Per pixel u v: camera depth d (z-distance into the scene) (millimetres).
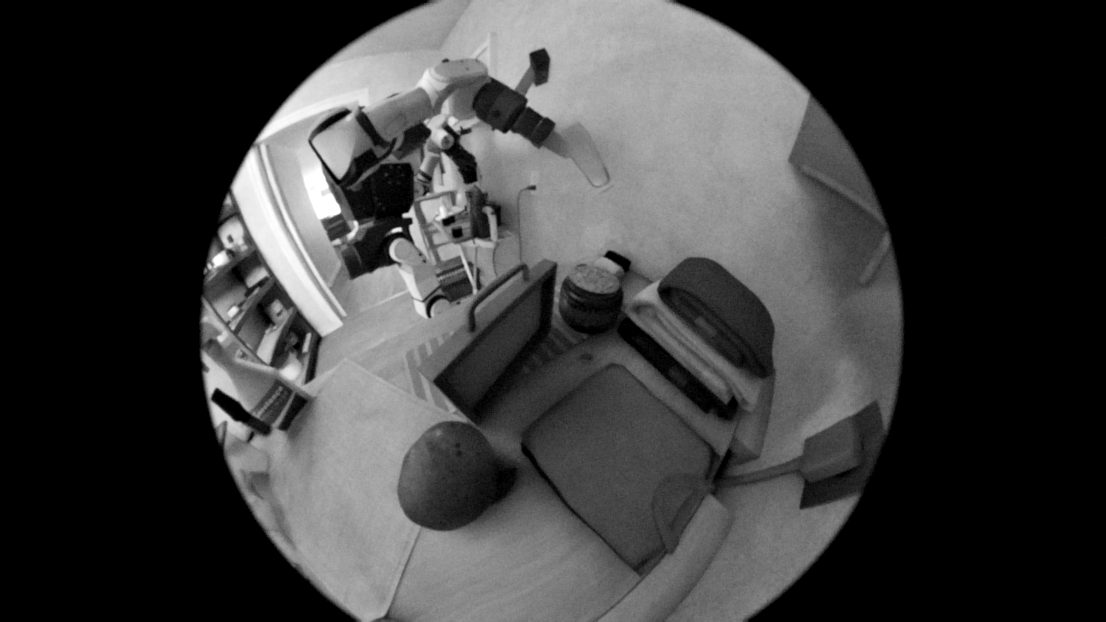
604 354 368
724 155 253
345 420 231
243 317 452
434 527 116
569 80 373
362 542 115
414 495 115
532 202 848
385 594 75
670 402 297
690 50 135
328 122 101
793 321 278
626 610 94
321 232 2070
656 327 309
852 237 113
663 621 73
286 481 120
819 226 166
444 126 527
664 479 193
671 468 201
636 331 371
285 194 1016
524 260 1166
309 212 1675
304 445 177
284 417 170
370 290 2059
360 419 239
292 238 895
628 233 562
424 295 784
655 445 222
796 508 81
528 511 189
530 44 331
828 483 62
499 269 1558
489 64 462
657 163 379
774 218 239
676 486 186
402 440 231
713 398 268
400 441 229
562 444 218
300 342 1191
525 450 234
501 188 991
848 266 138
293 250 902
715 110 204
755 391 211
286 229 794
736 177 260
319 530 98
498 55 435
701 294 238
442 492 120
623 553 133
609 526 155
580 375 335
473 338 178
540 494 205
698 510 174
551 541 164
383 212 456
